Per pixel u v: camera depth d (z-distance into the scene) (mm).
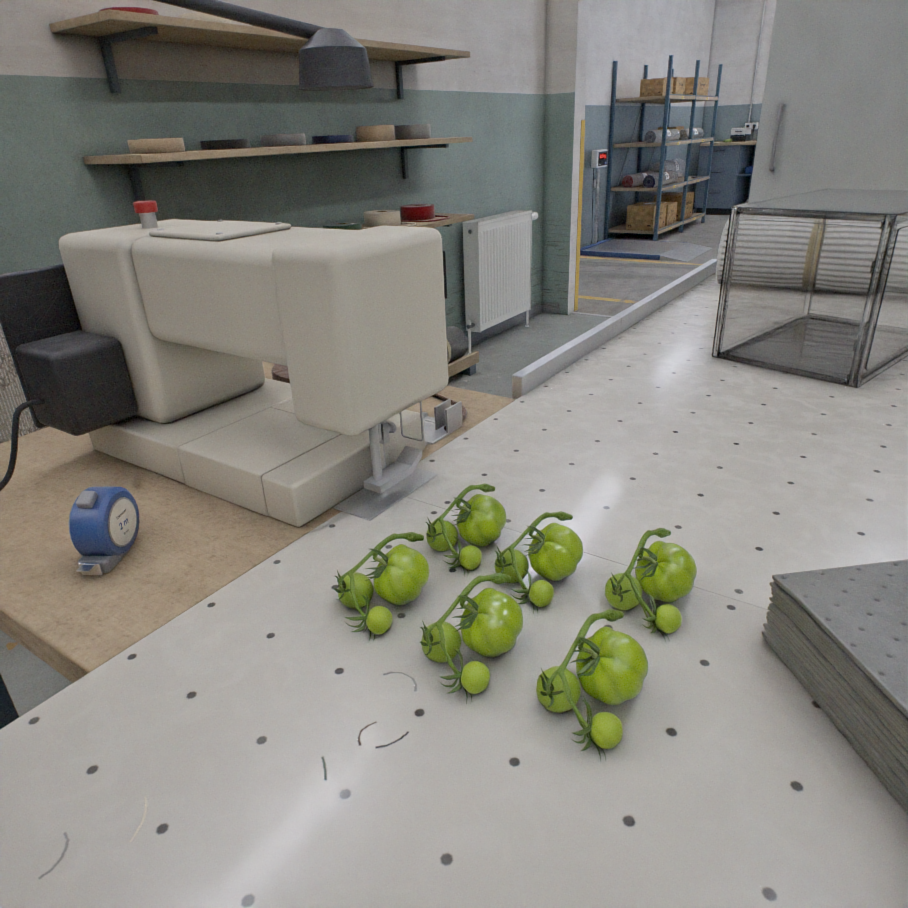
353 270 584
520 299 4146
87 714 474
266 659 517
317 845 379
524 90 3937
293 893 356
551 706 447
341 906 349
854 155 3343
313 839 383
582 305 4852
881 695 390
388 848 376
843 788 398
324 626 549
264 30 2104
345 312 588
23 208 1924
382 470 739
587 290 5291
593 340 1190
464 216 3199
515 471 785
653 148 8194
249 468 707
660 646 513
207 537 681
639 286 5345
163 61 2164
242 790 413
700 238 7421
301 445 754
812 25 3244
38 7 1850
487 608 490
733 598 561
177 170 2282
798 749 424
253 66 2436
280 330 641
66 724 467
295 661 514
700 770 413
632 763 420
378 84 2965
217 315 687
